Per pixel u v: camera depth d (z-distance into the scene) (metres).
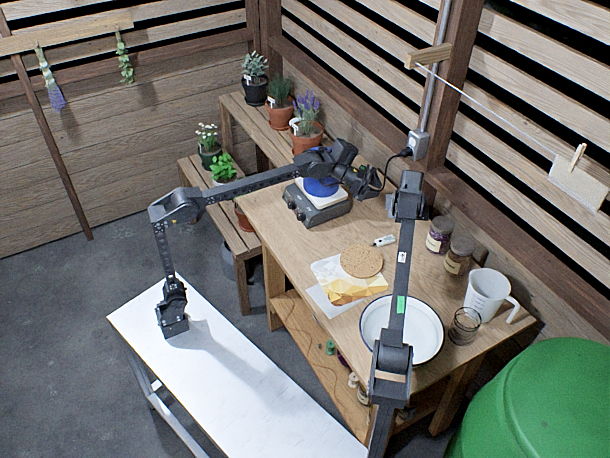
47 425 2.188
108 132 2.721
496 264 1.787
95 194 2.923
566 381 1.162
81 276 2.803
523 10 2.726
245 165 3.362
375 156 2.263
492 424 1.191
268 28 2.610
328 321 1.568
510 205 1.628
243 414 1.514
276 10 2.568
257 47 2.749
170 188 3.170
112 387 2.322
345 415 1.943
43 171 2.672
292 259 1.754
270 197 1.990
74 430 2.174
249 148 3.287
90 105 2.577
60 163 2.598
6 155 2.518
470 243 1.635
